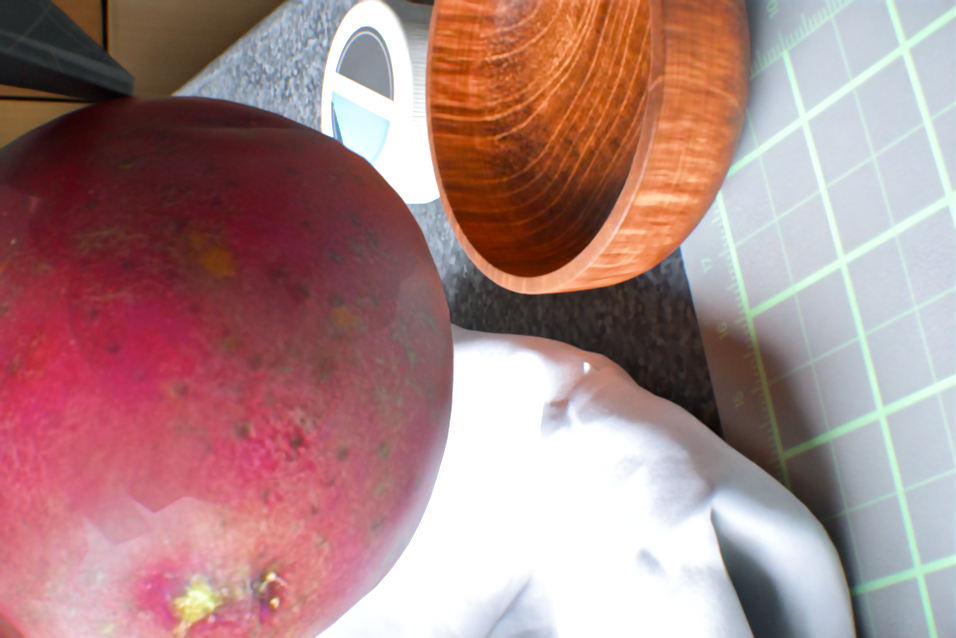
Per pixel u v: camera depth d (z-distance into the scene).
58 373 0.138
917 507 0.221
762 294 0.253
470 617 0.335
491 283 0.340
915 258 0.221
